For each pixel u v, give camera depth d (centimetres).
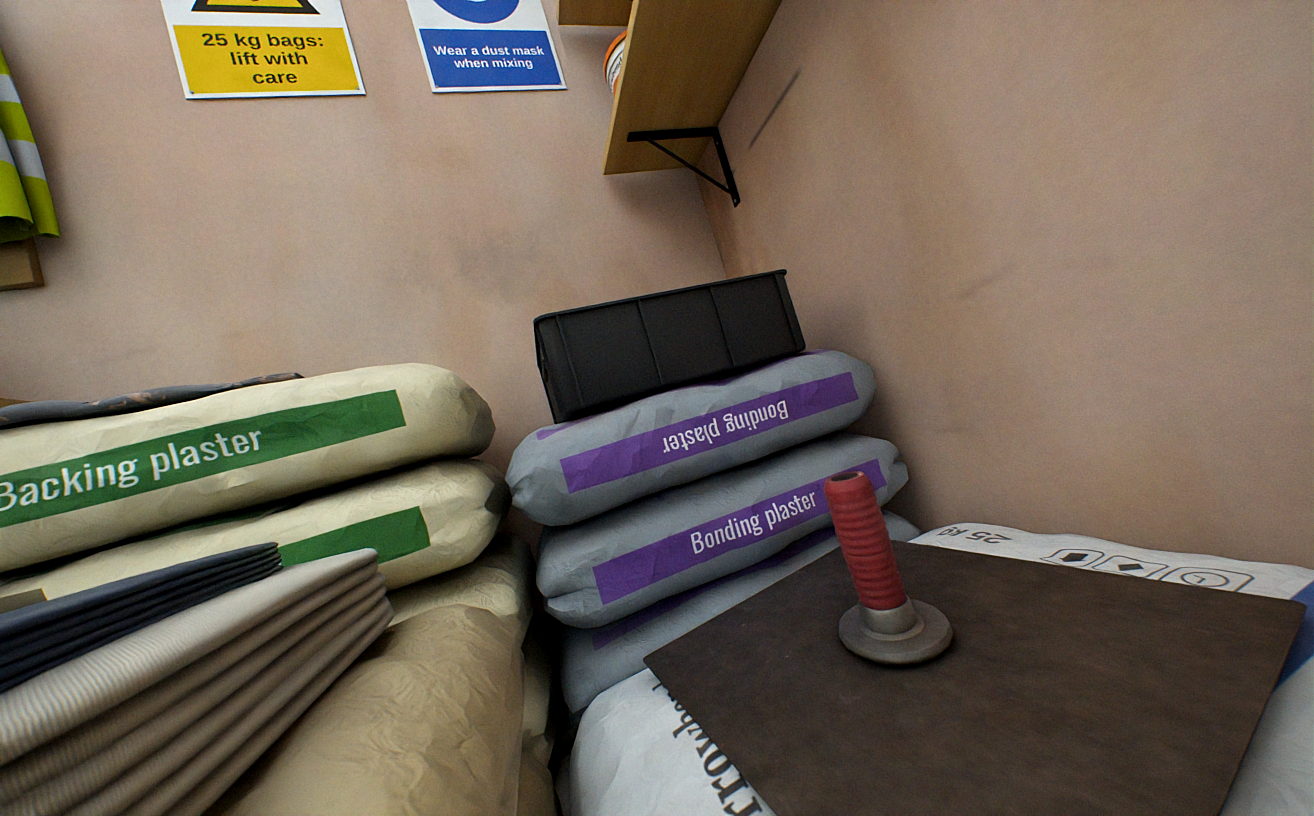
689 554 51.2
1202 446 36.9
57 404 38.5
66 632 16.3
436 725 20.5
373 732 18.8
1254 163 30.7
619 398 54.6
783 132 73.7
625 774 28.8
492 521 47.6
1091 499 45.6
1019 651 27.7
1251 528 35.5
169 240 73.9
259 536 39.5
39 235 66.5
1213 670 22.5
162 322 72.2
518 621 46.4
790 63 68.2
